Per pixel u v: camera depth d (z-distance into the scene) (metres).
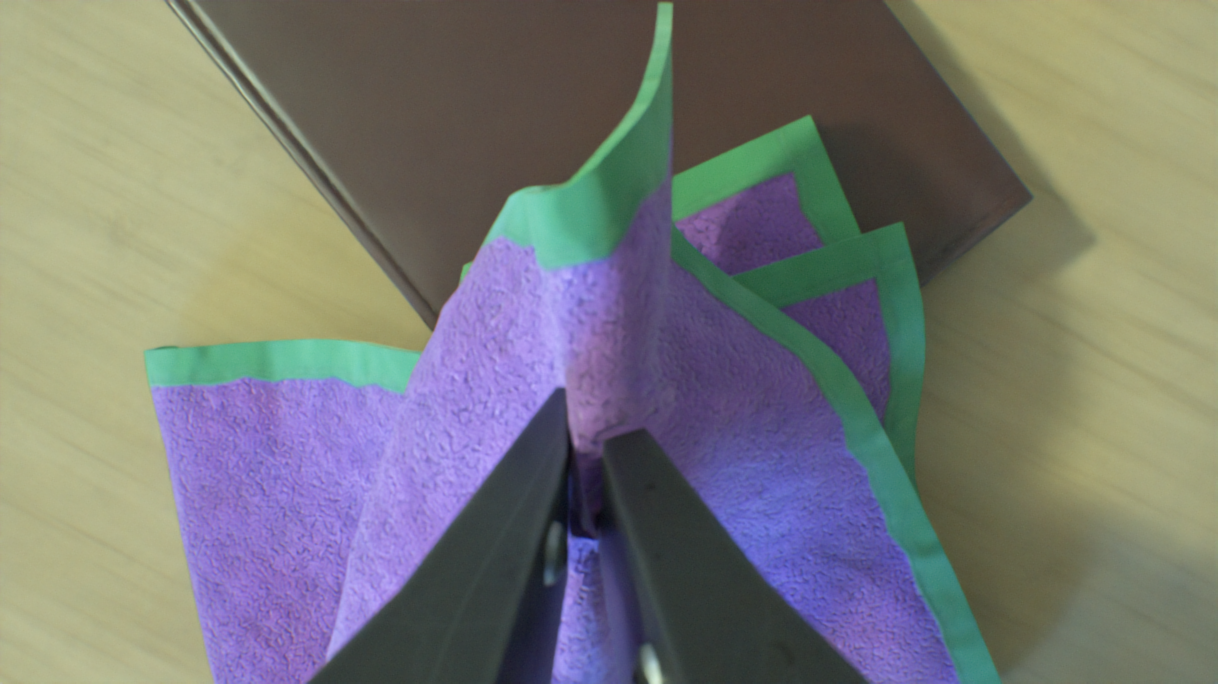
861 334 0.137
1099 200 0.163
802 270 0.134
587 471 0.087
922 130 0.140
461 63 0.137
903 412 0.149
